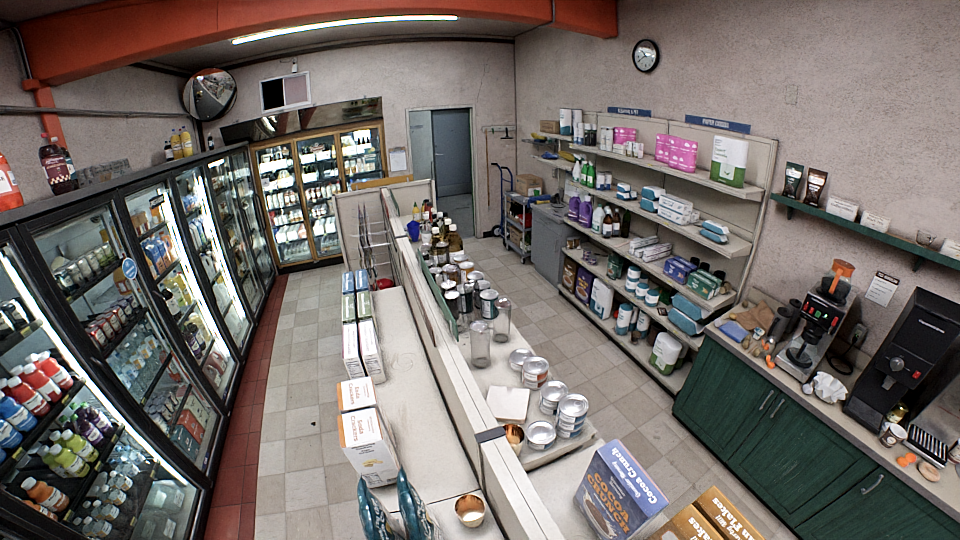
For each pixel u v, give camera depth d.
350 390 0.782
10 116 0.667
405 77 3.857
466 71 4.110
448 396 0.941
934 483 0.429
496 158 4.798
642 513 0.414
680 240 2.301
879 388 0.740
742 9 1.289
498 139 4.689
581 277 3.176
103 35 0.899
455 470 0.785
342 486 1.580
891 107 0.738
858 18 0.738
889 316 0.870
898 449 0.588
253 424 1.896
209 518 1.143
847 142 0.984
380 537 0.413
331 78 3.497
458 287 1.405
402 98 3.962
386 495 0.695
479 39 3.949
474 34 3.913
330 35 3.027
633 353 2.501
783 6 1.052
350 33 3.127
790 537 0.931
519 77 4.271
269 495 1.409
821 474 0.842
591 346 2.831
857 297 1.037
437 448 0.856
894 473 0.541
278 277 4.141
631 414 2.070
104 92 1.332
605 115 2.816
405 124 4.123
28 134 0.780
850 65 0.854
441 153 7.131
